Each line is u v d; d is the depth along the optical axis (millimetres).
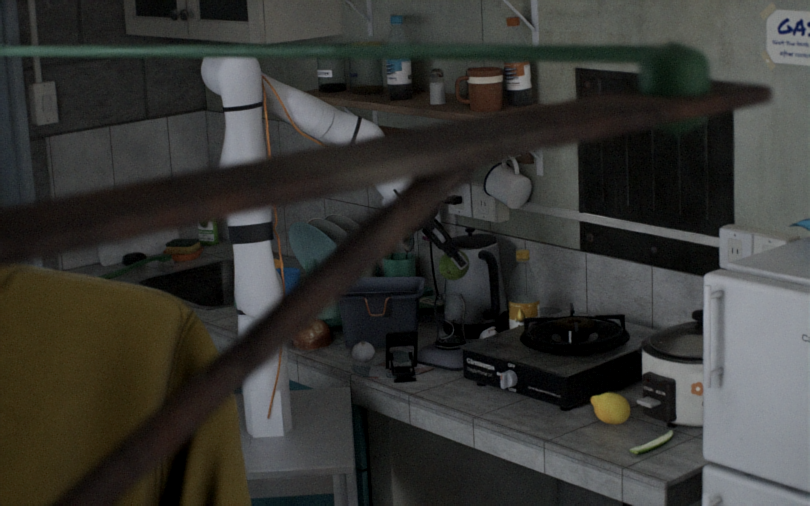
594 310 3423
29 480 845
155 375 897
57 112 4181
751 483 2441
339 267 262
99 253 4323
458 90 3351
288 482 2718
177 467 935
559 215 3455
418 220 272
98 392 884
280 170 251
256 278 2791
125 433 893
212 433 926
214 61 2714
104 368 882
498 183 3474
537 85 3441
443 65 3679
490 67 3401
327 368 3325
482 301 3470
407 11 3744
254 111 2733
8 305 824
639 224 3268
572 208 3431
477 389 3130
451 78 3666
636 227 3276
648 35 3154
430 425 3076
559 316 3312
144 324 889
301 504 3544
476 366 3116
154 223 225
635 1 3163
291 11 3839
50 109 4159
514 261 3601
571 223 3442
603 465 2703
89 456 892
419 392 3130
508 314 3447
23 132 4161
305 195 243
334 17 3933
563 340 3139
